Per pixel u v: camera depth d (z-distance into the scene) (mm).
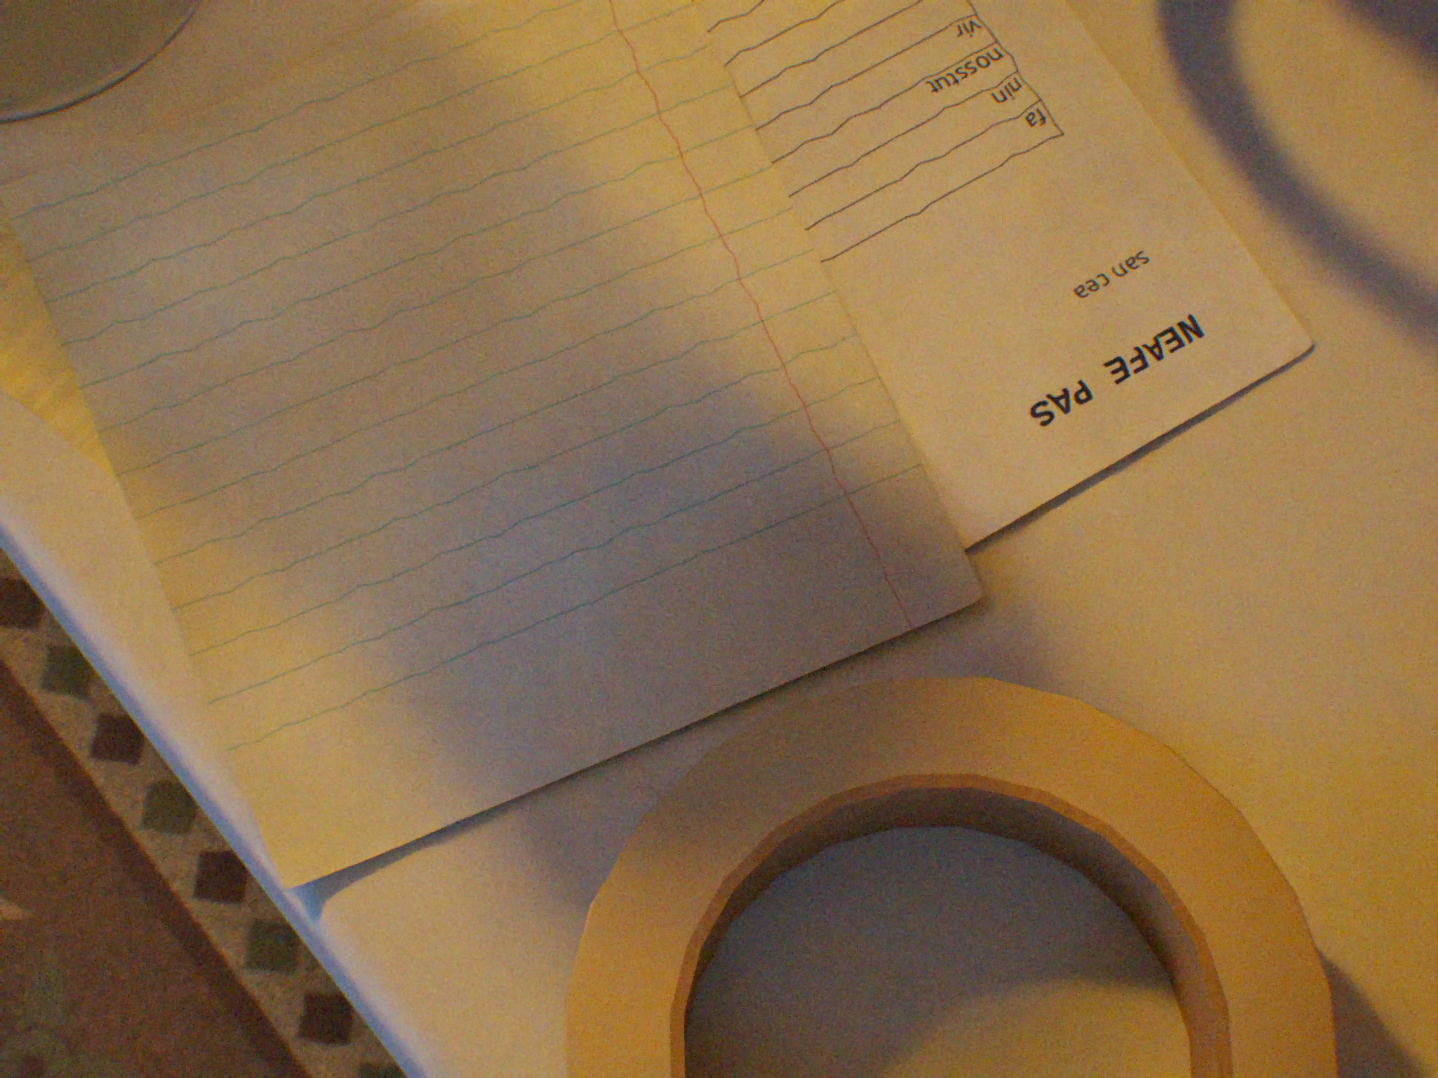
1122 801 477
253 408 519
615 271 528
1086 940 494
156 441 518
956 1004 491
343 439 518
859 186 534
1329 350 527
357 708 503
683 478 516
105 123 537
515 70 540
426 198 532
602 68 540
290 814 497
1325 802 502
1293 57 545
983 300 528
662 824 475
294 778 499
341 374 522
